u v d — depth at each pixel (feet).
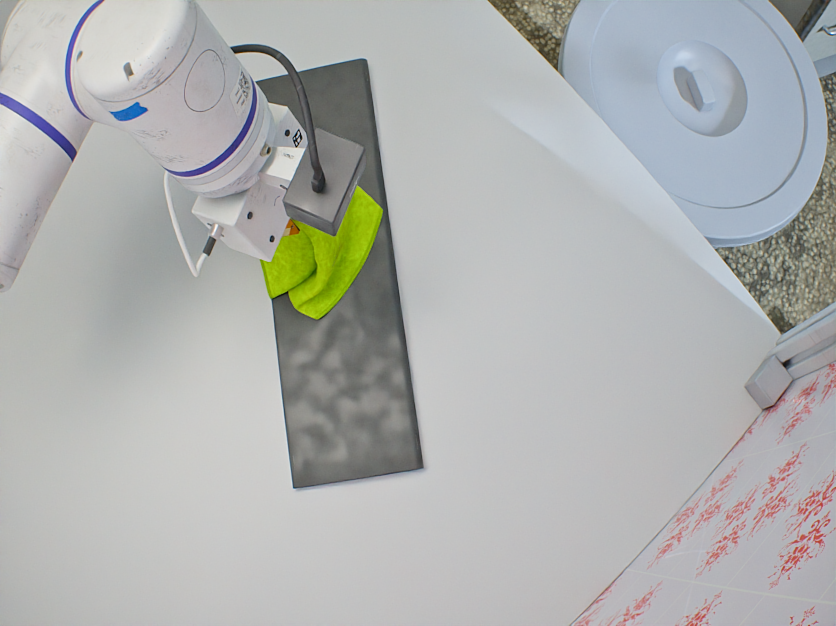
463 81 3.116
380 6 3.202
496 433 2.810
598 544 2.714
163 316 2.923
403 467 2.728
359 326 2.845
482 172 3.027
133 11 1.717
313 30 3.182
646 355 2.861
